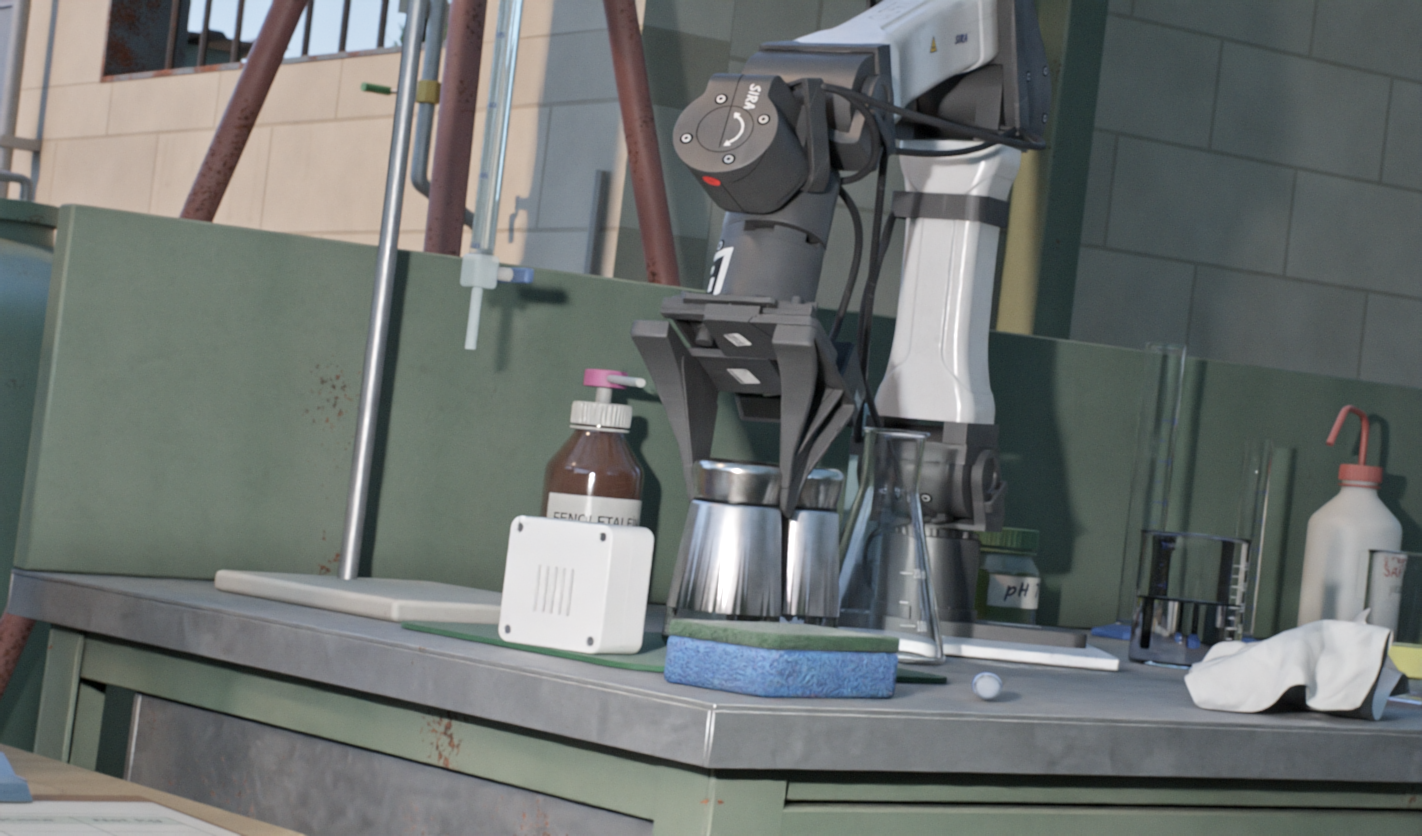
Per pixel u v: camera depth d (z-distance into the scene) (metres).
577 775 1.358
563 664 1.397
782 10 4.164
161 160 5.108
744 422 2.107
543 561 1.462
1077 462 2.305
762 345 1.539
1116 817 1.417
